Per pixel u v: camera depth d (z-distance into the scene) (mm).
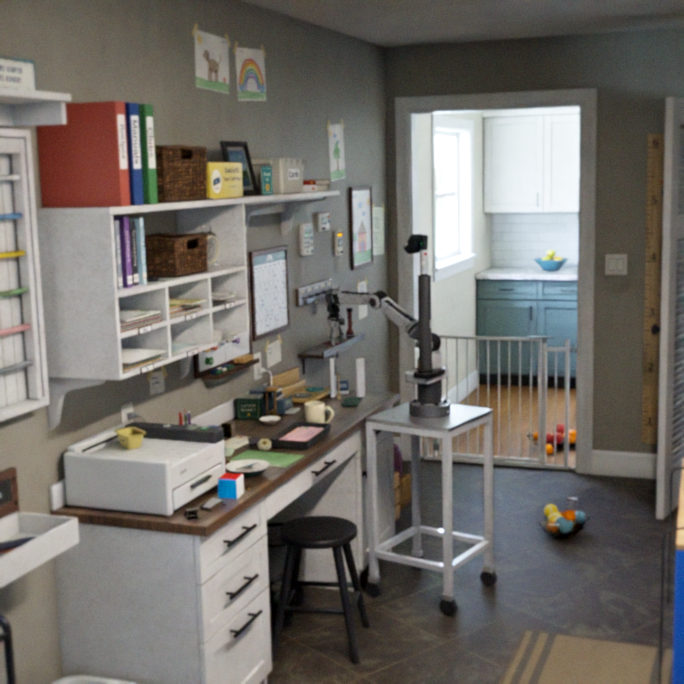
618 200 5749
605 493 5665
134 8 3529
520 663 3744
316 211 5133
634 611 4164
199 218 3805
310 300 5048
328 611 3793
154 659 3132
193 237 3468
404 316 4262
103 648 3190
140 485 3092
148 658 3139
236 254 3777
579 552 4813
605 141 5724
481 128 8422
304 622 4139
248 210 4252
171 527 3033
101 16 3348
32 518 2964
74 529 2912
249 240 4429
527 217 8763
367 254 5840
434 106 6002
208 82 4037
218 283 3820
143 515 3102
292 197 4158
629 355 5860
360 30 5304
